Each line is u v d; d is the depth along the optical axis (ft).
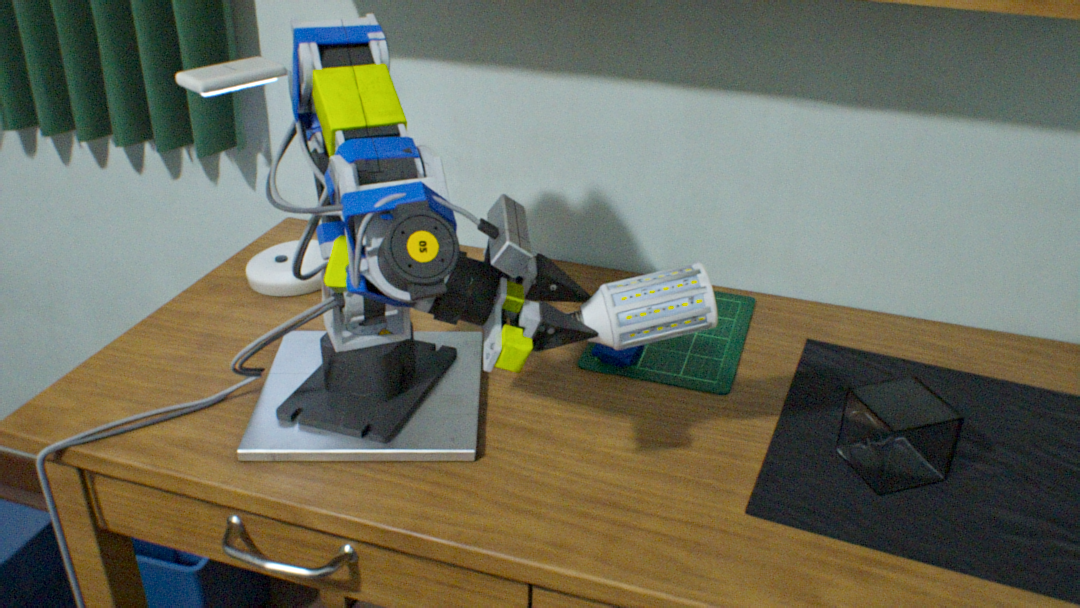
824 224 4.033
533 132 4.254
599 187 4.276
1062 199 3.691
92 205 5.266
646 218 4.274
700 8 3.790
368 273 2.509
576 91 4.106
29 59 4.535
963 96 3.635
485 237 4.577
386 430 3.142
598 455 3.172
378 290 2.584
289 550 3.194
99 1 4.291
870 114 3.772
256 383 3.502
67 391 3.430
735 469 3.122
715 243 4.225
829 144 3.875
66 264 5.537
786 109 3.865
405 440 3.146
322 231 3.053
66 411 3.323
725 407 3.429
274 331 3.008
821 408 3.430
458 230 4.606
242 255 4.423
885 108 3.744
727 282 4.293
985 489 3.049
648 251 4.344
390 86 2.811
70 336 5.806
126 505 3.361
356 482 3.026
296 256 2.834
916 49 3.612
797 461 3.159
